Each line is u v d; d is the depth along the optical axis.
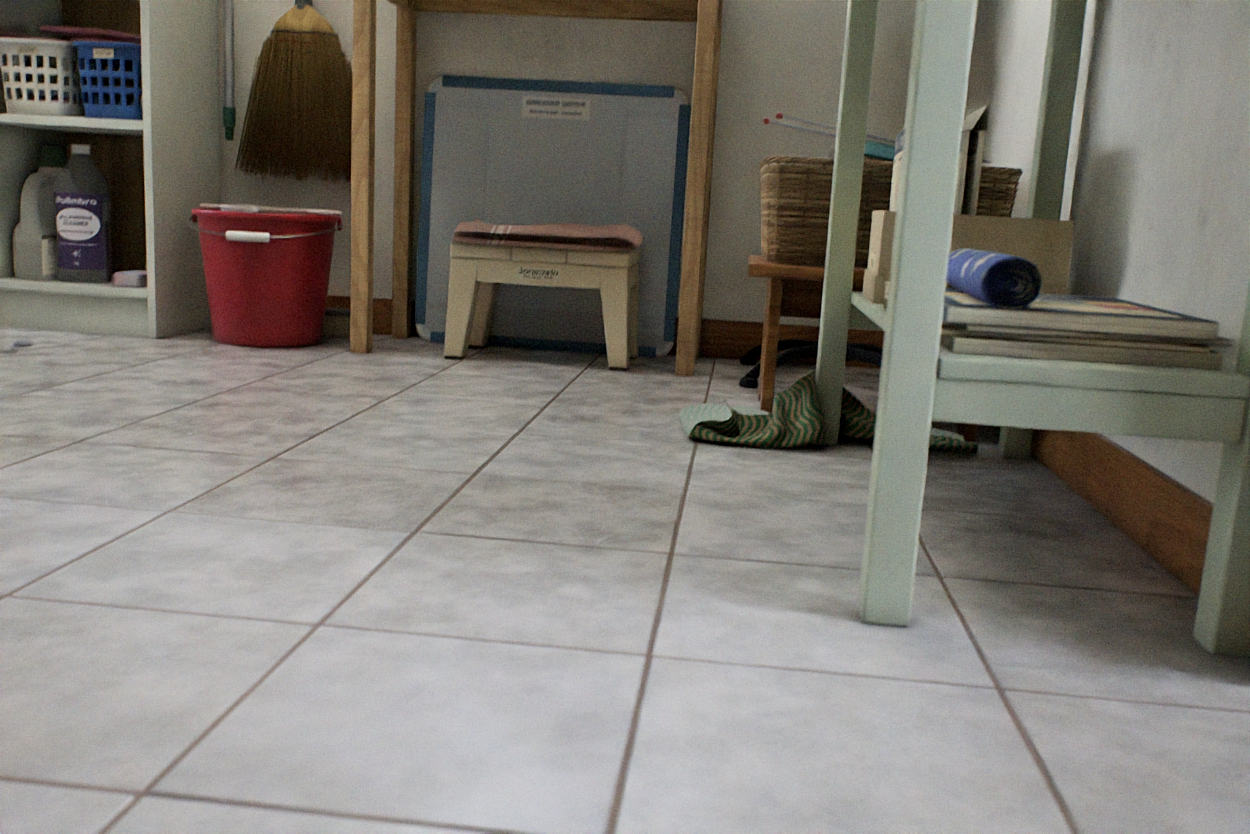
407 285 2.515
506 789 0.624
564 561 1.027
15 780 0.608
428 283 2.505
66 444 1.369
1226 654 0.882
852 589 0.994
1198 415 0.857
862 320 1.599
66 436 1.410
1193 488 1.078
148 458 1.323
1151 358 0.890
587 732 0.696
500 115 2.452
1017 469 1.527
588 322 2.533
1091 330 0.892
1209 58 1.116
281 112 2.458
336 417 1.621
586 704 0.735
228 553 0.998
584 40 2.434
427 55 2.475
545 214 2.463
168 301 2.367
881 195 1.657
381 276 2.577
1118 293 1.334
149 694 0.716
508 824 0.589
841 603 0.956
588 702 0.738
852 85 1.530
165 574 0.936
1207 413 0.856
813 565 1.059
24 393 1.679
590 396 1.919
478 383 1.990
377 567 0.986
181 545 1.013
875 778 0.659
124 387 1.765
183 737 0.663
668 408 1.845
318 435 1.503
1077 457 1.406
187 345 2.258
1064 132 1.512
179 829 0.568
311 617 0.859
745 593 0.968
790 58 2.395
